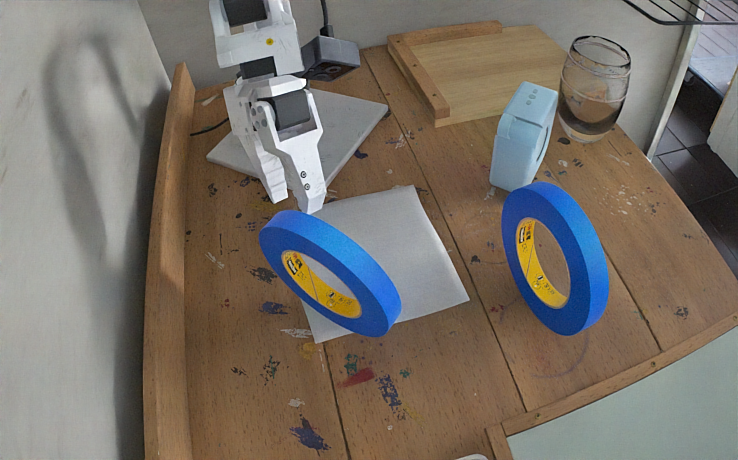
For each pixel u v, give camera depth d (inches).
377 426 13.53
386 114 23.40
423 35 26.47
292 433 13.64
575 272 11.78
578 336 14.48
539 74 23.88
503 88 23.22
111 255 15.29
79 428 10.09
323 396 14.39
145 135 21.64
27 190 10.57
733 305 13.86
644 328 14.16
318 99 24.31
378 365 14.90
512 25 30.21
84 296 12.63
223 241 19.16
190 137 24.35
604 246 16.68
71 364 10.81
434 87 22.60
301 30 27.55
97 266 14.01
